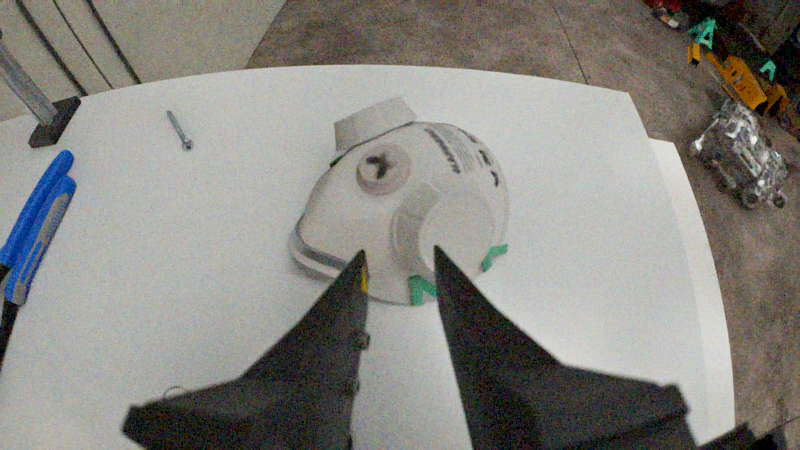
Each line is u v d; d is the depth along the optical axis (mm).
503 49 1543
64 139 227
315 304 87
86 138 225
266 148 212
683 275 174
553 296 170
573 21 1734
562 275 175
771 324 901
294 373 65
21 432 110
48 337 146
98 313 158
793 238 1085
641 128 228
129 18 688
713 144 1151
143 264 174
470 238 139
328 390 73
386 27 1614
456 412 145
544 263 178
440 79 243
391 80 241
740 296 968
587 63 1533
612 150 216
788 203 1185
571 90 243
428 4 1738
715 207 1154
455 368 94
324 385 71
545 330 162
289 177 202
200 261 176
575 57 1550
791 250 1054
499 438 58
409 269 155
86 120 237
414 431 141
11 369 129
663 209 195
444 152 147
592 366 153
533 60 1512
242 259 177
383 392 149
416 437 139
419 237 129
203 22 1061
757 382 803
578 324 163
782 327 889
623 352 155
